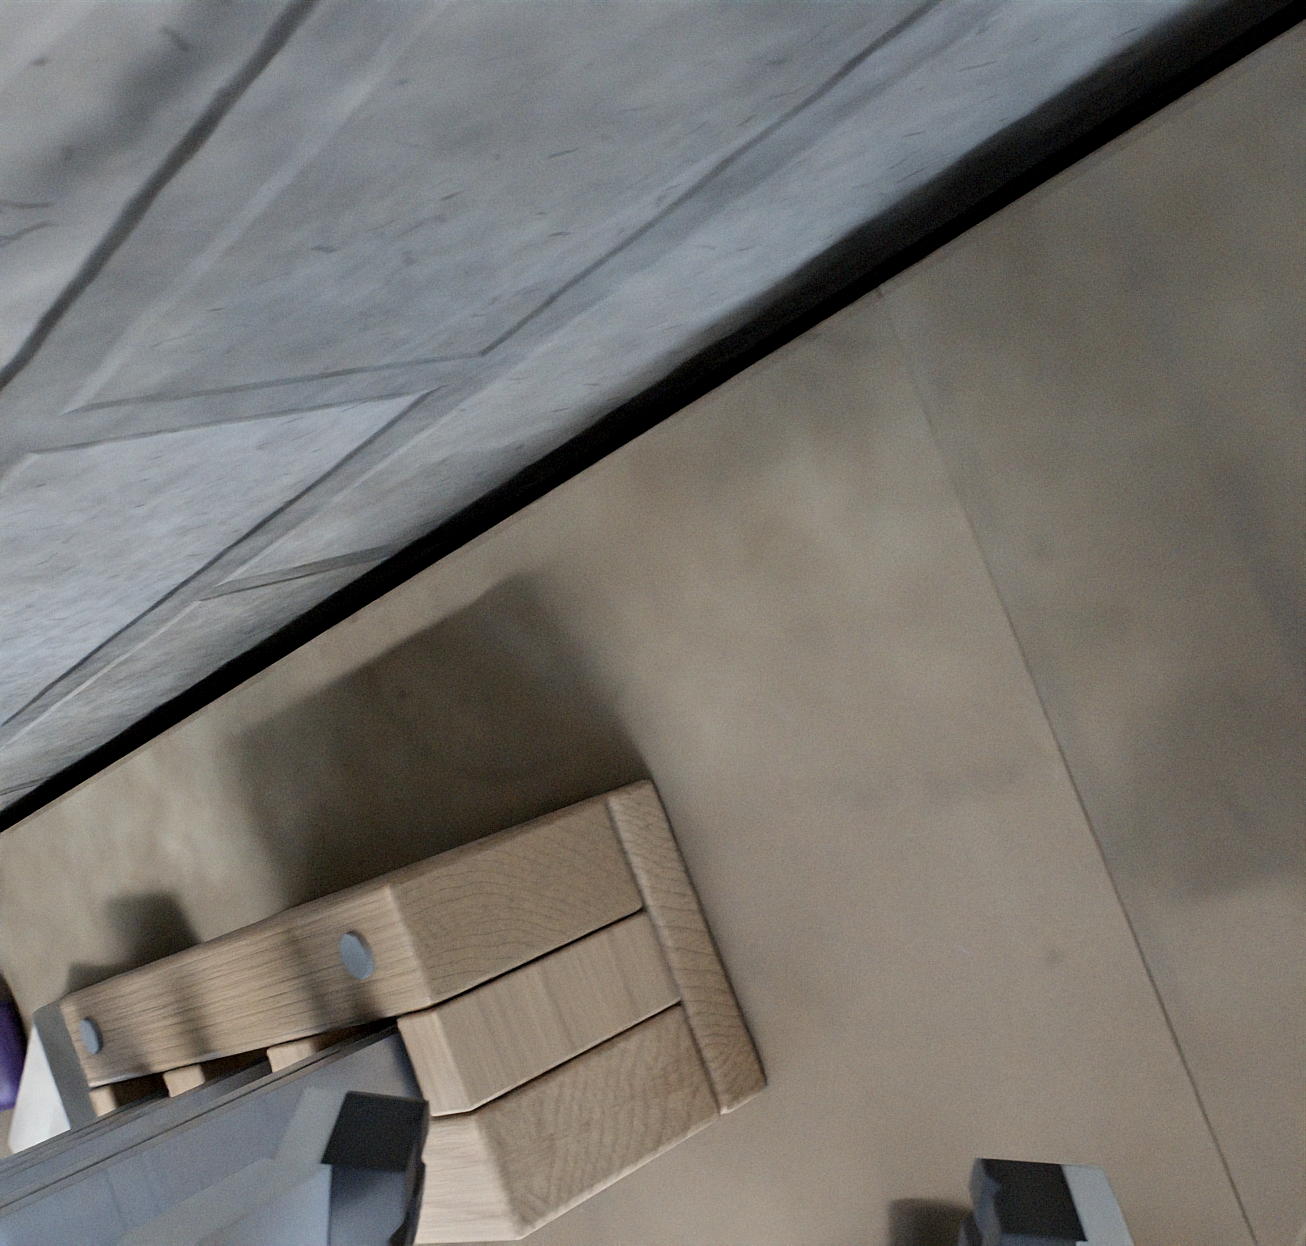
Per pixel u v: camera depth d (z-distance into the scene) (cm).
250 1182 17.6
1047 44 19.9
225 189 15.3
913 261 28.2
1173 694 22.4
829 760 27.1
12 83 12.2
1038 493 23.2
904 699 25.7
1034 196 22.2
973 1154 26.8
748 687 28.1
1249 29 22.4
